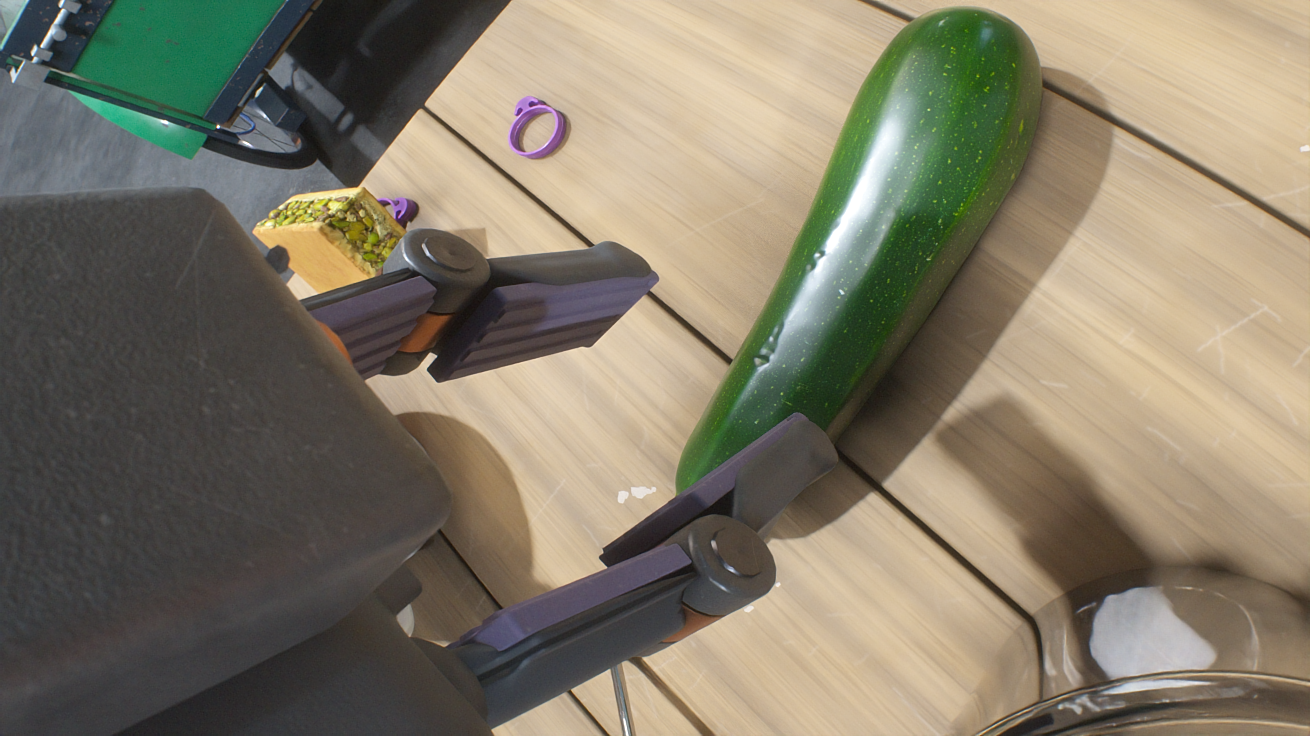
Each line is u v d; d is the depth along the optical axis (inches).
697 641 10.02
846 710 8.88
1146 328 7.89
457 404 12.78
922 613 8.65
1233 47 7.66
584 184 12.15
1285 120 7.31
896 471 9.10
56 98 116.26
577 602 3.36
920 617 8.65
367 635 2.15
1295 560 6.75
